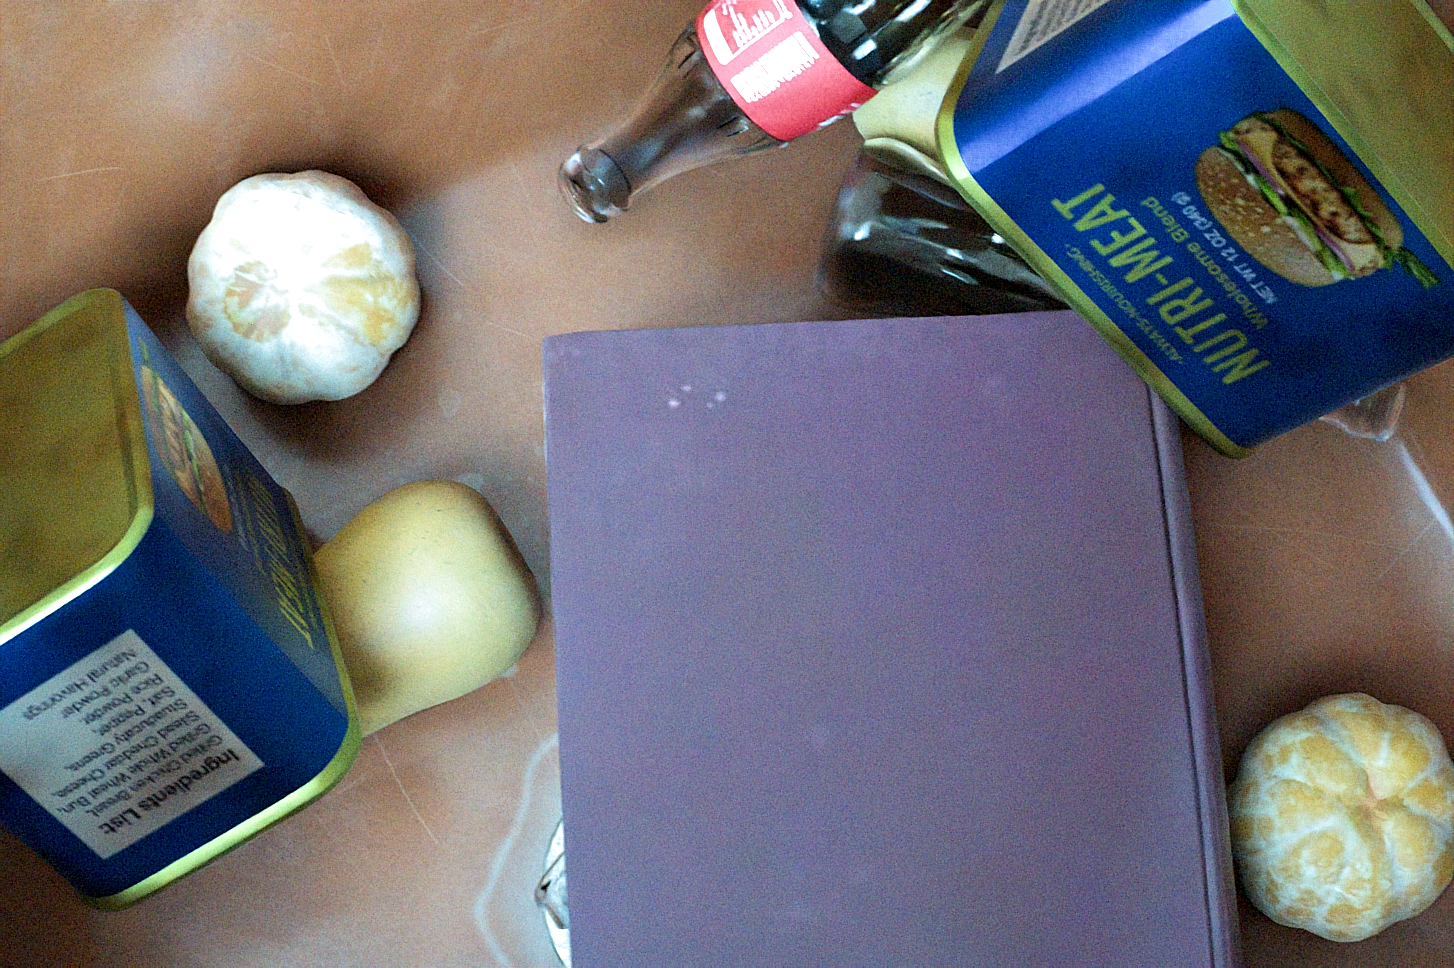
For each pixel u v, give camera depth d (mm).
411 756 492
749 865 395
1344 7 381
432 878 481
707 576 412
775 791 400
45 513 374
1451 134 395
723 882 394
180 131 470
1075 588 418
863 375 428
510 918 479
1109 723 410
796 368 428
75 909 461
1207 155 373
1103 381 433
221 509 406
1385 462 517
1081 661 413
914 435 425
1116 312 415
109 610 354
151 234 498
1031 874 399
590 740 400
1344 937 441
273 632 392
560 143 542
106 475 374
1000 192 403
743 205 545
